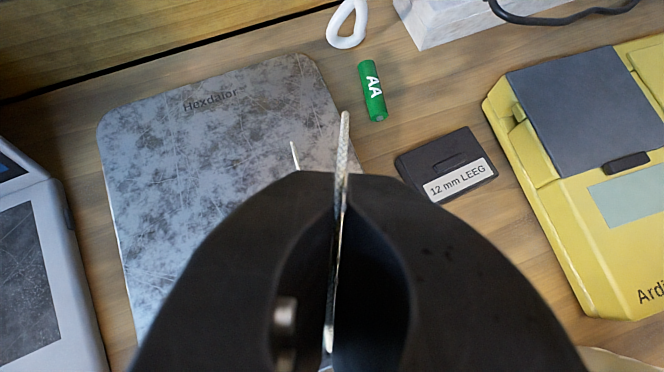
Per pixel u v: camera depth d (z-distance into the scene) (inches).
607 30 12.21
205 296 2.12
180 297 2.10
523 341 2.01
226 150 9.74
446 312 2.15
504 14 9.35
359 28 9.53
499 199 10.19
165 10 10.15
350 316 3.87
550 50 11.89
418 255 2.61
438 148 9.93
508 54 11.80
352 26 12.03
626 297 7.80
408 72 11.49
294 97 10.31
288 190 3.59
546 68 9.48
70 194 9.98
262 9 11.42
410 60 11.64
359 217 3.23
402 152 10.59
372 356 3.37
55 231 9.02
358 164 9.68
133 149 9.69
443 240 2.83
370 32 11.97
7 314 8.37
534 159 9.24
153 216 9.12
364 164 10.45
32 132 10.56
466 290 2.32
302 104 10.24
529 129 9.13
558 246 9.31
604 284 8.13
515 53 11.82
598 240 8.19
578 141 8.81
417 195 3.72
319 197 3.47
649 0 12.68
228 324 1.97
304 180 3.91
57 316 8.39
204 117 10.04
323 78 11.36
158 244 8.89
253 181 9.47
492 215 10.03
